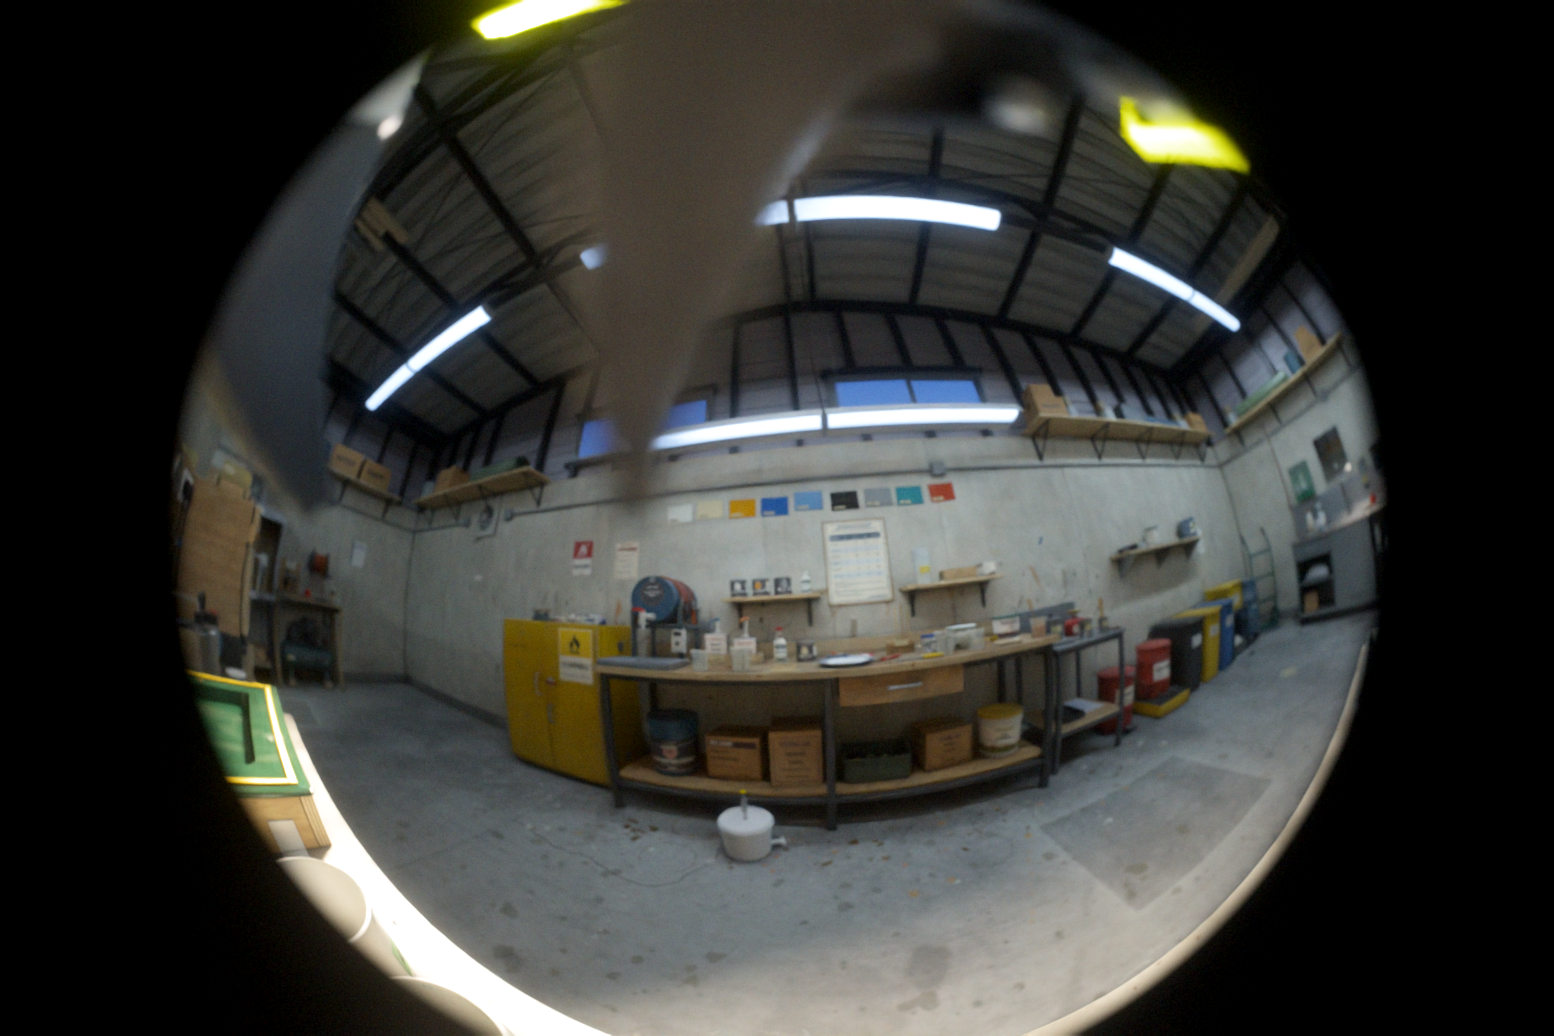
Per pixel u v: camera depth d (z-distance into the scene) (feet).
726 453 8.740
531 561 8.301
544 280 5.048
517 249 5.367
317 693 2.819
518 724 5.371
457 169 2.165
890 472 7.599
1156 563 5.852
